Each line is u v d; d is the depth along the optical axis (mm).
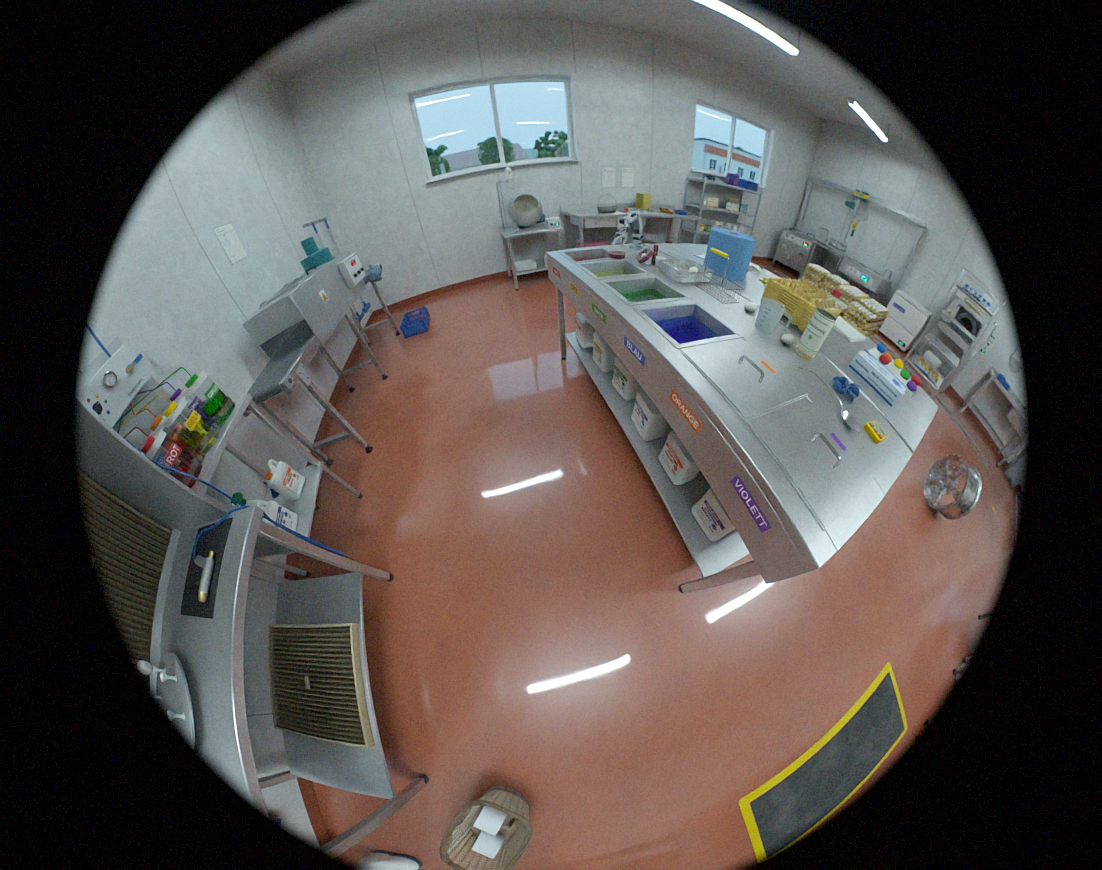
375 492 1507
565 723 739
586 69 1451
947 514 691
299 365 1086
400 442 1750
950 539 640
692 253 1420
